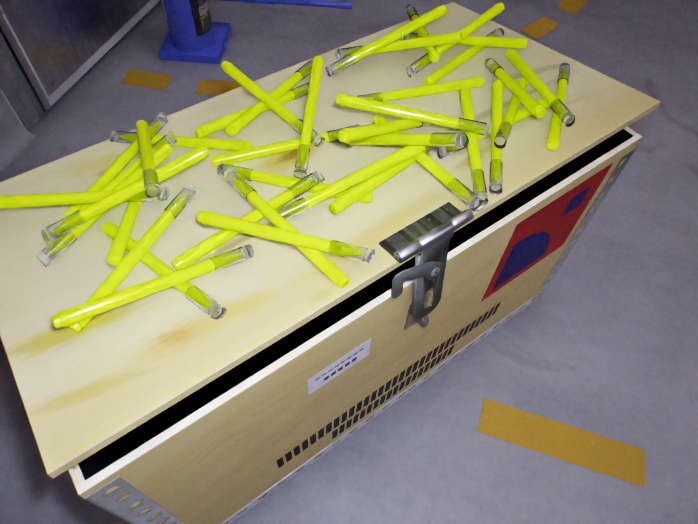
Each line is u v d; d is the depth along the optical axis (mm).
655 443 715
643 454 705
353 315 433
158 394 346
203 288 402
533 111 477
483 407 734
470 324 687
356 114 542
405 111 477
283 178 465
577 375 767
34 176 497
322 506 656
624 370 774
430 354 667
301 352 413
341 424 640
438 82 575
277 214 419
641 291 854
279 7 1293
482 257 522
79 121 1037
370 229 435
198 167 496
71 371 359
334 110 548
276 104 508
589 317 823
